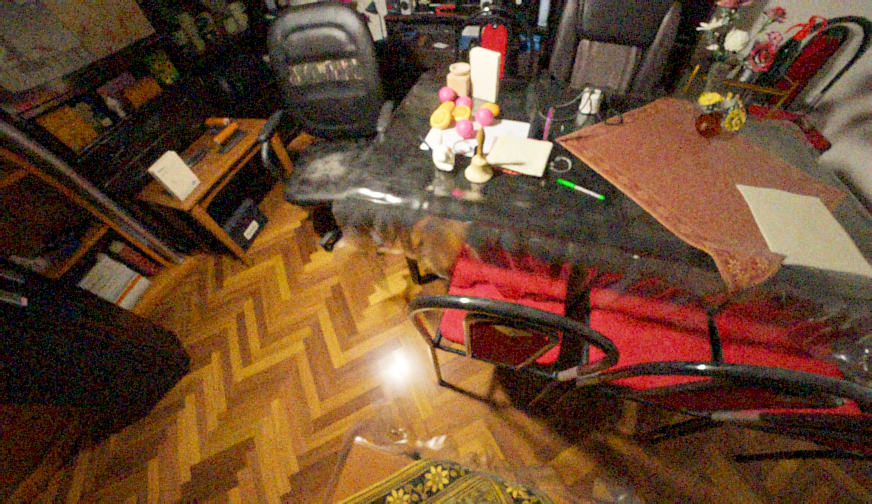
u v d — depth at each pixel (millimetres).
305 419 1176
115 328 979
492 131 997
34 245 1159
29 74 886
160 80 1367
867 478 889
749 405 464
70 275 1227
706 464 969
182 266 1607
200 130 1604
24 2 854
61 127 1048
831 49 1280
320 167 1387
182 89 1434
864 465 908
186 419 1178
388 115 1229
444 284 1520
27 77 883
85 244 1170
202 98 1562
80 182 1059
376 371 1284
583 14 1174
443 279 1537
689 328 827
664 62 1208
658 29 1127
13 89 863
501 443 1091
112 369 982
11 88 860
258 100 1938
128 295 1429
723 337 810
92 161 1113
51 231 1172
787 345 761
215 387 1263
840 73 1334
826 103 1411
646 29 1129
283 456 1093
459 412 1168
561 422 1117
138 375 1086
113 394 1017
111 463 1064
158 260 1528
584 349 868
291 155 2288
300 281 1583
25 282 842
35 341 748
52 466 1038
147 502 983
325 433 1143
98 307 970
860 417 387
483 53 993
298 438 1133
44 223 1180
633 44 1203
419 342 1351
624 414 1110
